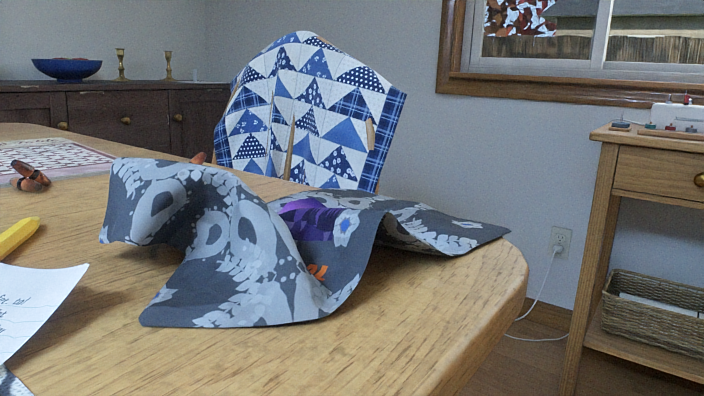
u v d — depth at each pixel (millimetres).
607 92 1459
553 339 1603
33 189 415
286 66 814
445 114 1805
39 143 645
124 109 1803
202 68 2568
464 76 1688
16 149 596
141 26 2243
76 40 2014
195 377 181
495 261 307
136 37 2233
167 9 2337
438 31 1762
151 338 205
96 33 2078
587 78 1455
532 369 1439
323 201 402
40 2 1874
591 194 1547
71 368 182
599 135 1113
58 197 410
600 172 1143
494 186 1741
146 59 2294
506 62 1695
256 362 192
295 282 230
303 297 225
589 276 1201
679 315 1154
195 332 212
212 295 235
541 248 1677
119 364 186
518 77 1578
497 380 1382
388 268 290
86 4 2020
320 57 778
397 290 261
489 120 1708
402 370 191
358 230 259
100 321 217
